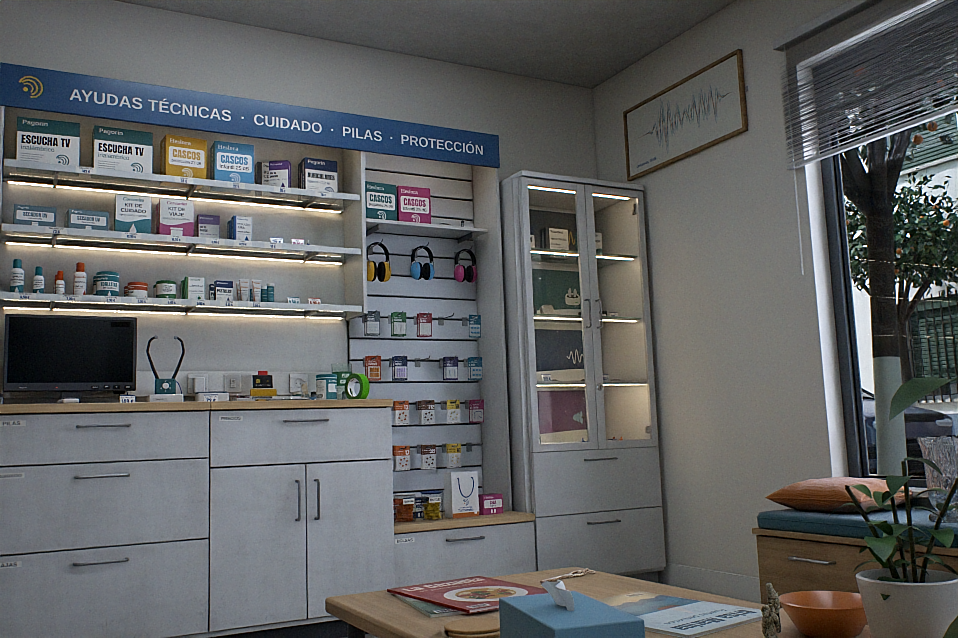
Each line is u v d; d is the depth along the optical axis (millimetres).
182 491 3093
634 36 4260
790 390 3595
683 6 3975
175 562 3051
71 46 3630
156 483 3056
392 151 3942
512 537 3771
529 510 3900
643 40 4308
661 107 4350
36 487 2882
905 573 1099
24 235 3330
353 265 3921
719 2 3950
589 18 4057
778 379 3652
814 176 3582
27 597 2828
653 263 4386
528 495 3907
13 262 3255
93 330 3340
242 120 3636
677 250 4231
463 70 4514
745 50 3877
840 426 3458
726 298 3932
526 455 3930
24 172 3346
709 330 4021
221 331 3730
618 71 4669
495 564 3716
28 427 2894
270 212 3900
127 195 3456
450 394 4192
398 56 4346
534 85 4713
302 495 3290
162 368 3598
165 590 3024
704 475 4020
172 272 3668
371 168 4158
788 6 3668
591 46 4354
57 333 3280
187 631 3039
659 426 4307
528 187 4181
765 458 3701
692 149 4125
